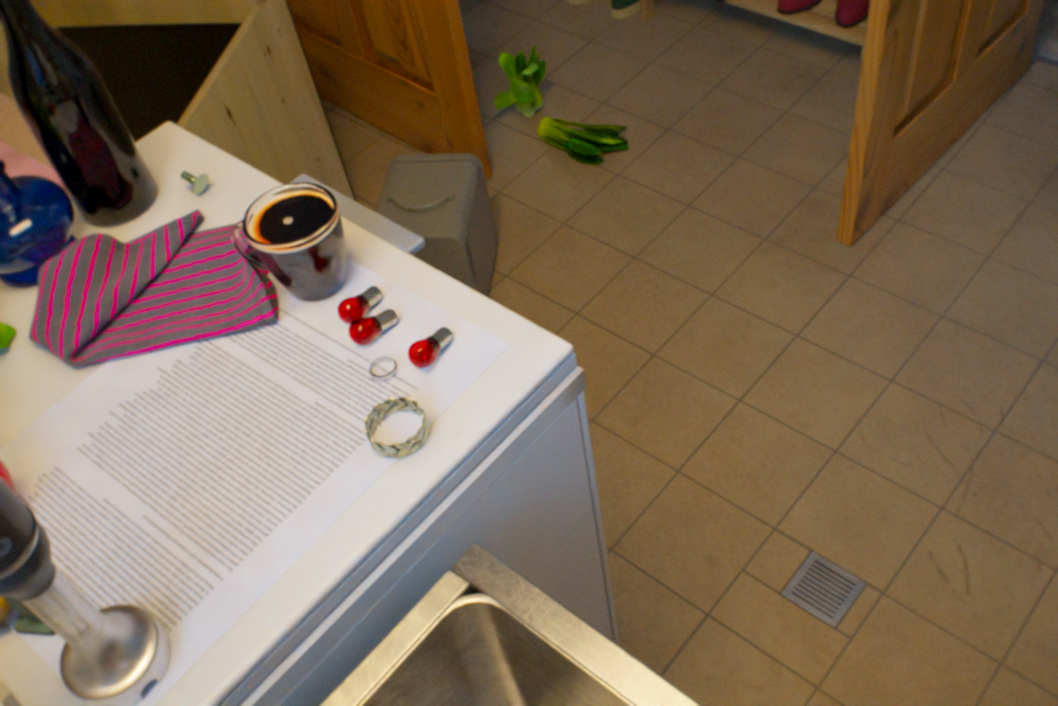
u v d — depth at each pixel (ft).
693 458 6.171
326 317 3.009
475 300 2.984
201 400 2.858
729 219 7.459
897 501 5.832
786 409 6.323
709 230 7.411
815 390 6.389
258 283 3.028
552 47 9.123
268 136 6.512
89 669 2.242
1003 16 7.149
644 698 2.379
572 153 8.127
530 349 2.838
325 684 2.609
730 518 5.881
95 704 2.263
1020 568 5.487
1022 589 5.410
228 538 2.555
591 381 6.643
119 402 2.889
